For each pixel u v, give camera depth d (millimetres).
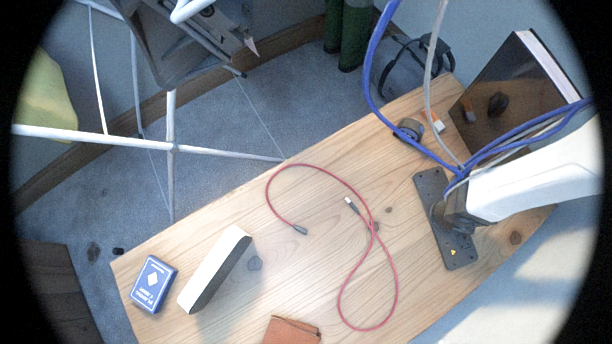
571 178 176
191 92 1134
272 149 1073
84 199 1029
